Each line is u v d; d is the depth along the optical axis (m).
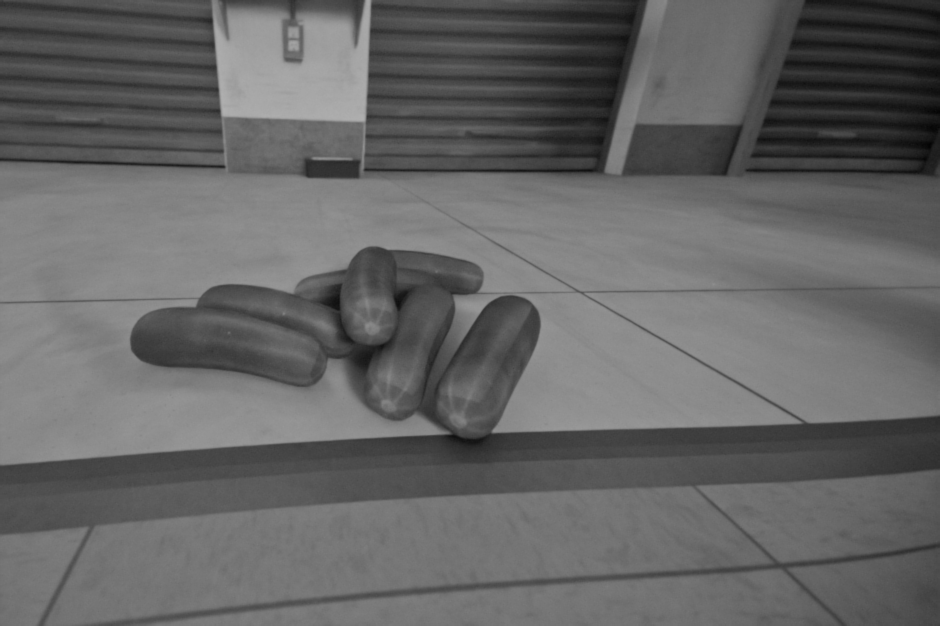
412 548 0.194
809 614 0.176
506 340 0.290
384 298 0.279
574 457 0.246
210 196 1.083
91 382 0.308
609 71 1.784
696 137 1.761
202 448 0.248
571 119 1.841
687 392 0.318
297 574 0.182
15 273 0.514
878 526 0.216
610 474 0.238
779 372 0.349
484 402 0.235
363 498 0.217
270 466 0.232
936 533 0.211
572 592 0.180
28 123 1.630
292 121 1.570
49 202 0.933
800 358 0.372
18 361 0.333
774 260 0.649
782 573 0.192
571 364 0.348
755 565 0.195
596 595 0.179
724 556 0.198
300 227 0.785
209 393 0.297
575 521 0.211
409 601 0.174
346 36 1.499
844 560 0.198
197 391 0.299
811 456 0.257
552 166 1.892
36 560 0.187
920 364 0.368
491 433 0.266
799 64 1.875
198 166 1.742
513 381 0.273
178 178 1.396
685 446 0.260
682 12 1.599
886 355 0.381
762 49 1.675
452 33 1.676
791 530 0.212
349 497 0.217
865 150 2.028
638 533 0.207
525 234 0.773
